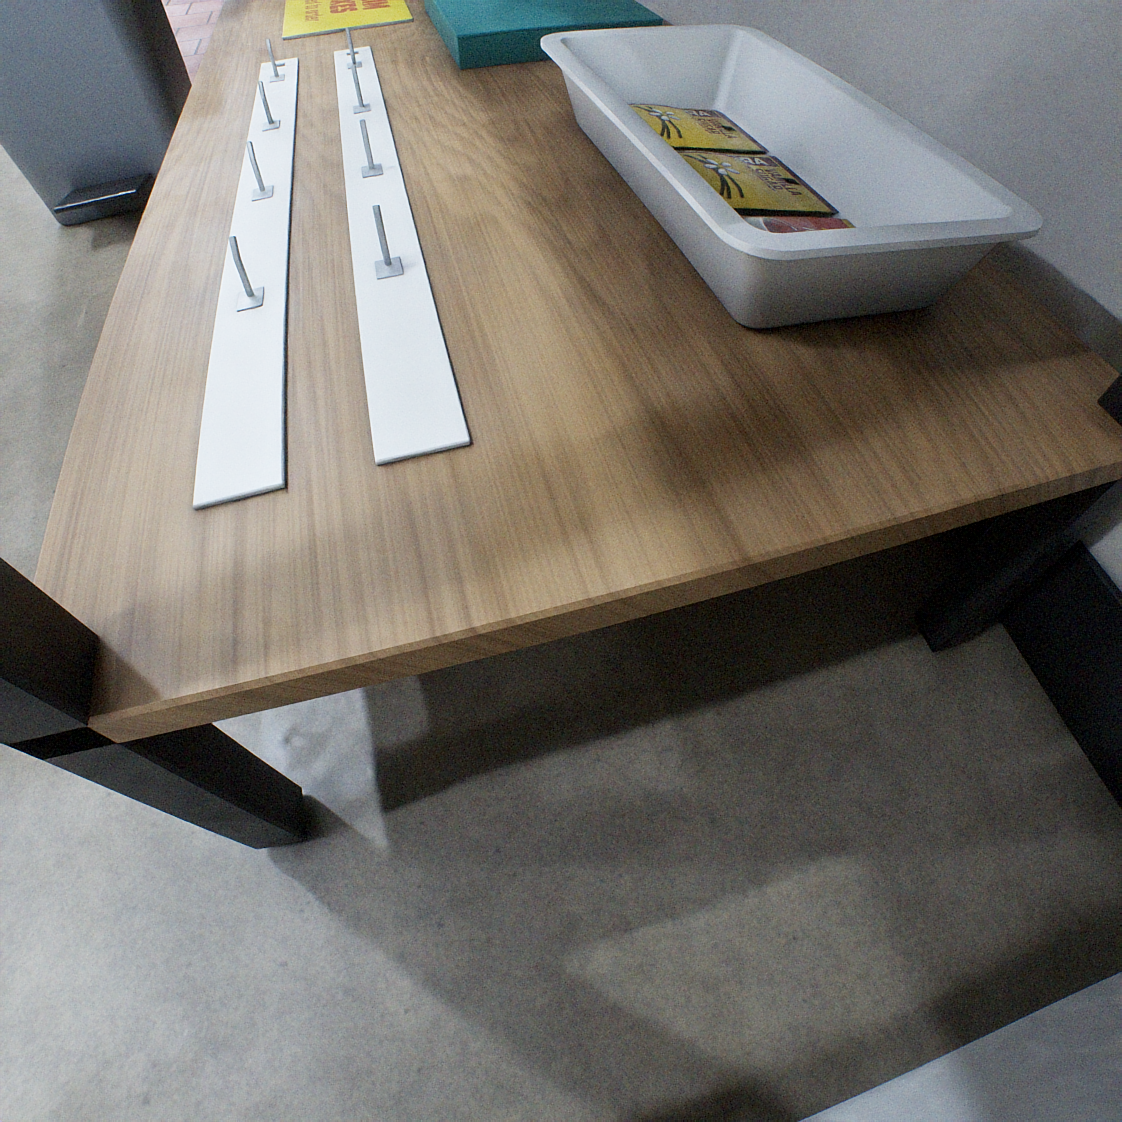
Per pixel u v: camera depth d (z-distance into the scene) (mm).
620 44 397
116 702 187
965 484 236
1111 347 321
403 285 306
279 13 678
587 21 512
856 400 263
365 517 228
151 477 241
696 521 226
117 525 228
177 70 802
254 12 687
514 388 266
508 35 502
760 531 224
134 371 281
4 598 157
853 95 328
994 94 348
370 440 250
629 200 361
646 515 228
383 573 215
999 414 260
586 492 234
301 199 373
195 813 276
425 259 325
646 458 243
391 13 639
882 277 265
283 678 195
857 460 243
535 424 253
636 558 218
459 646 207
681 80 422
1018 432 254
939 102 387
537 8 543
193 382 274
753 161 380
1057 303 347
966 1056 226
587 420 255
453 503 231
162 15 773
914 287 278
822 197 358
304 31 609
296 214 362
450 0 570
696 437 249
